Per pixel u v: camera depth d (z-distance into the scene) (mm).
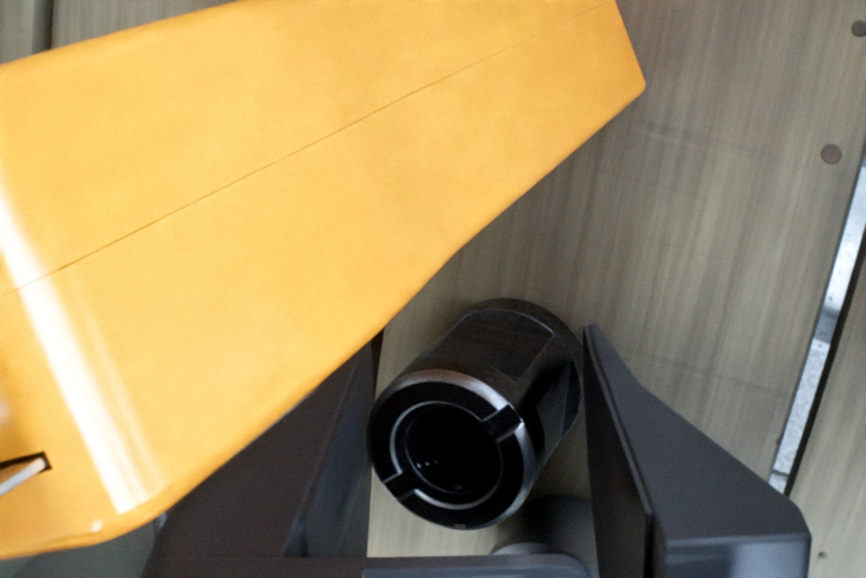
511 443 204
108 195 79
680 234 223
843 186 208
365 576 153
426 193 124
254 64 98
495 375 208
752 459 232
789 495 233
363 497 215
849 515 228
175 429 80
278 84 100
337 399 201
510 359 219
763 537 154
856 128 204
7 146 73
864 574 231
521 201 233
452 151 134
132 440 77
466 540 265
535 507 249
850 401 221
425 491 216
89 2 255
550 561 152
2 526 79
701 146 216
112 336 77
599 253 230
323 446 185
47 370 74
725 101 211
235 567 154
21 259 73
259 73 98
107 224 79
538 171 155
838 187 208
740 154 213
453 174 132
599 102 186
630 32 213
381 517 272
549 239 233
